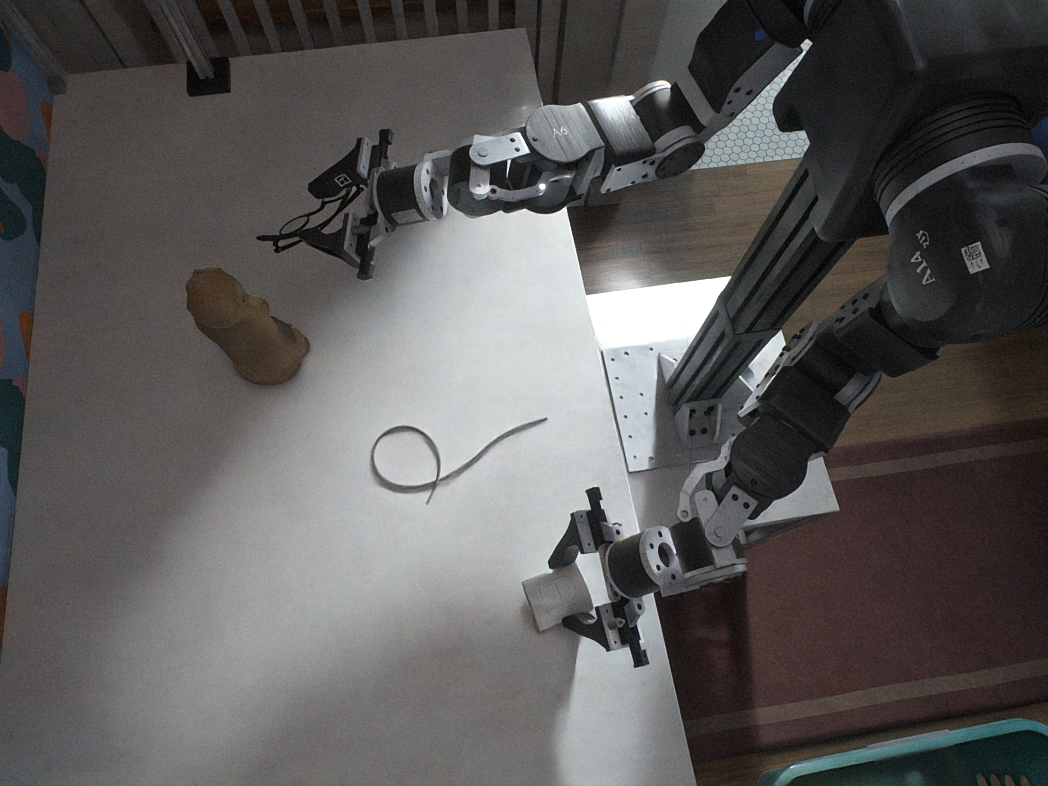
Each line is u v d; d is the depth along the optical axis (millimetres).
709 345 937
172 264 908
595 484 817
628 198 1890
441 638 751
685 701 1433
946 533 1576
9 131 885
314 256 918
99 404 837
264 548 780
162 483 804
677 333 1216
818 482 1125
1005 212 416
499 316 894
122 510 792
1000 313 424
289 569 773
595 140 653
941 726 1435
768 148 1964
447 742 715
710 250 1836
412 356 870
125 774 697
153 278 900
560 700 732
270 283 902
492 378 862
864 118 486
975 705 1444
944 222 436
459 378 861
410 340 878
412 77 1033
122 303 886
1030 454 1646
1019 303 421
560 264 924
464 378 861
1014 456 1644
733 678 1453
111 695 723
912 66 437
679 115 704
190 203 943
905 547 1562
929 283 454
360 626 753
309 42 1350
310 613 757
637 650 654
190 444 822
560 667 744
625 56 1415
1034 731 1200
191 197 947
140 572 768
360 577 772
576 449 832
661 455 1124
